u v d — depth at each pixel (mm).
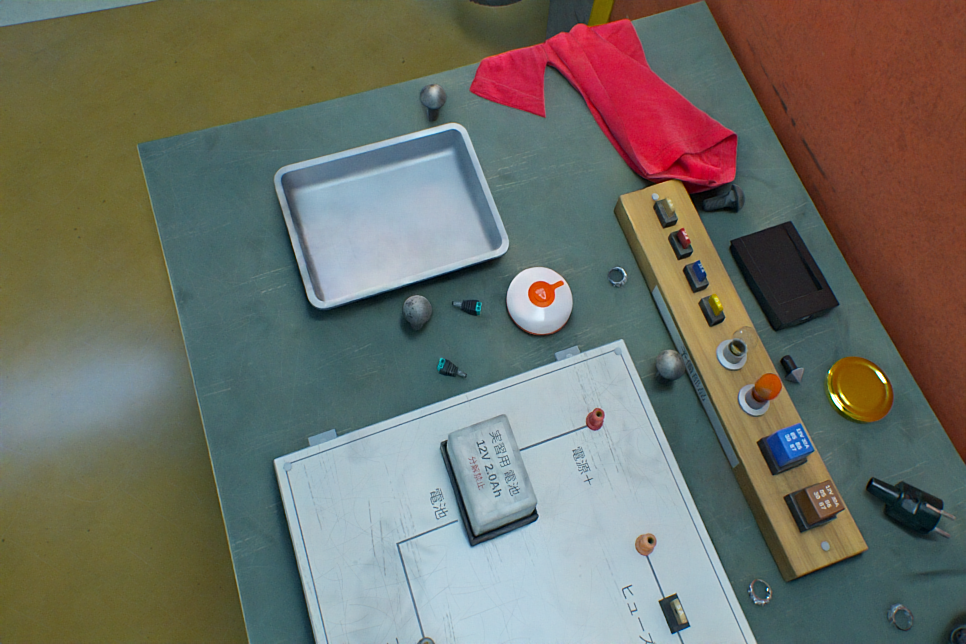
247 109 1968
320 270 929
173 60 2000
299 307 912
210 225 940
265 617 787
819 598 841
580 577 781
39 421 1647
